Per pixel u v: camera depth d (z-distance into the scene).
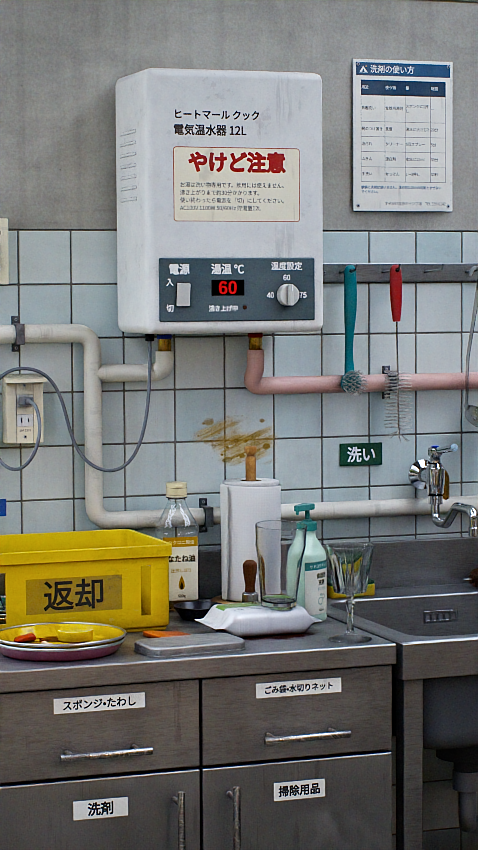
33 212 3.783
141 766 3.297
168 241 3.645
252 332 3.723
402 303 4.042
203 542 3.933
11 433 3.757
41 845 3.249
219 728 3.339
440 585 4.083
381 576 4.043
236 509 3.762
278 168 3.705
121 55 3.820
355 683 3.415
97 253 3.827
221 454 3.930
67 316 3.815
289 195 3.716
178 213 3.647
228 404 3.933
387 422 4.047
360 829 3.435
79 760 3.218
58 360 3.815
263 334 3.950
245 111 3.678
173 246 3.648
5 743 3.219
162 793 3.312
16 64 3.755
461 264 4.070
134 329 3.727
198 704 3.324
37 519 3.820
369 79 3.980
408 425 4.063
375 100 3.987
